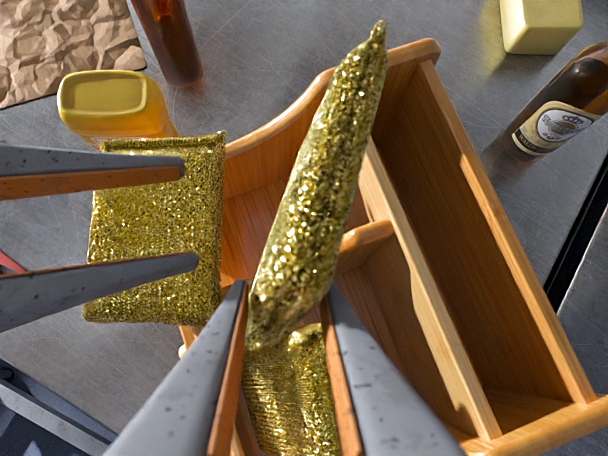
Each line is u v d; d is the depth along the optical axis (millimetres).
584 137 498
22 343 433
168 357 433
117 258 278
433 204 328
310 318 360
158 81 499
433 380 292
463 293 331
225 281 364
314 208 144
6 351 431
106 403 423
